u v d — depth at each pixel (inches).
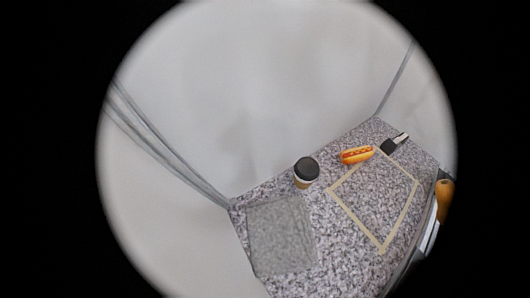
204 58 3.73
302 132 11.58
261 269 8.04
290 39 4.87
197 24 2.79
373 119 23.16
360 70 9.67
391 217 10.82
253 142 8.73
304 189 13.07
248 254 9.61
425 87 13.26
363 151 14.89
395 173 14.47
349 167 15.50
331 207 12.29
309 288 7.65
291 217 11.28
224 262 5.45
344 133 19.62
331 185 13.96
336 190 13.52
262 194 13.51
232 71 4.70
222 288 3.79
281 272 8.06
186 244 3.74
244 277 6.21
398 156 16.46
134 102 3.10
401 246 8.71
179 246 3.33
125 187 2.38
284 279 8.24
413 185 12.99
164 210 3.64
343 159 15.91
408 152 16.97
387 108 21.07
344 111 13.77
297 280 8.15
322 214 11.88
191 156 6.41
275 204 12.16
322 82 8.25
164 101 3.87
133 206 2.39
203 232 5.48
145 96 3.29
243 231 10.96
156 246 2.44
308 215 11.64
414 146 17.92
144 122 3.62
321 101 9.83
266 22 3.83
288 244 9.71
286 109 8.27
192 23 2.69
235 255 7.33
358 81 10.85
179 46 2.97
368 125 21.66
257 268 8.13
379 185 13.52
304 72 6.79
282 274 8.36
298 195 13.35
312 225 11.23
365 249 9.22
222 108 5.68
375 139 19.04
